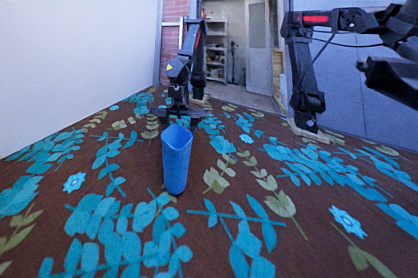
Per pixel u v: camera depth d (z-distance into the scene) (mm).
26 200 231
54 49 394
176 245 188
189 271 167
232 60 3058
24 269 164
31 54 350
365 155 360
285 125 478
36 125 358
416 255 189
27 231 195
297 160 335
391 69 168
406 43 198
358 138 426
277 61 1678
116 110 527
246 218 220
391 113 621
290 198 252
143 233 198
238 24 3265
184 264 172
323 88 798
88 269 166
